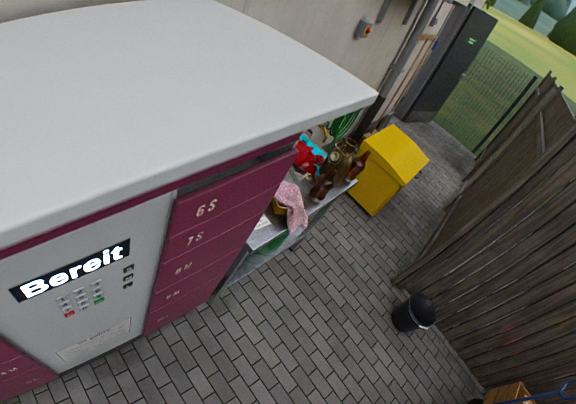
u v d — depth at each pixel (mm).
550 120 1163
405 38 1969
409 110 3690
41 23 679
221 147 391
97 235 626
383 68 2154
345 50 1643
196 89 482
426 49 2431
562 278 875
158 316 1381
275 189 921
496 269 1272
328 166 1497
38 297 699
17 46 584
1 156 362
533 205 1003
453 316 1612
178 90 476
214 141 396
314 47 1468
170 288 1116
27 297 670
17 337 822
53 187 333
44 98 448
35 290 664
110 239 664
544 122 1275
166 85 485
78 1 781
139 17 717
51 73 501
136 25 674
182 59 555
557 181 854
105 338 1300
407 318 1720
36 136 389
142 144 385
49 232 536
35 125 404
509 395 1020
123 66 523
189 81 498
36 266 597
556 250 902
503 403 993
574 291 809
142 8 775
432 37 2243
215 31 680
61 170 350
